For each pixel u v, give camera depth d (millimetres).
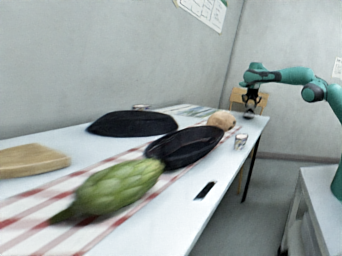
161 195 275
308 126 1599
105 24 442
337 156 1739
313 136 1626
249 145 543
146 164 250
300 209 982
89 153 331
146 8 542
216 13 956
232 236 729
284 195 1069
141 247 198
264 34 1390
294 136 1561
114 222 216
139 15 525
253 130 694
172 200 271
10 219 192
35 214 203
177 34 703
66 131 384
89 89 442
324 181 641
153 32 588
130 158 343
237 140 480
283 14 1427
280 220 872
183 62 783
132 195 226
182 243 212
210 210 270
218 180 344
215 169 377
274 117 1482
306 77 595
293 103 1528
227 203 898
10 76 313
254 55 1380
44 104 366
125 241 200
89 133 397
